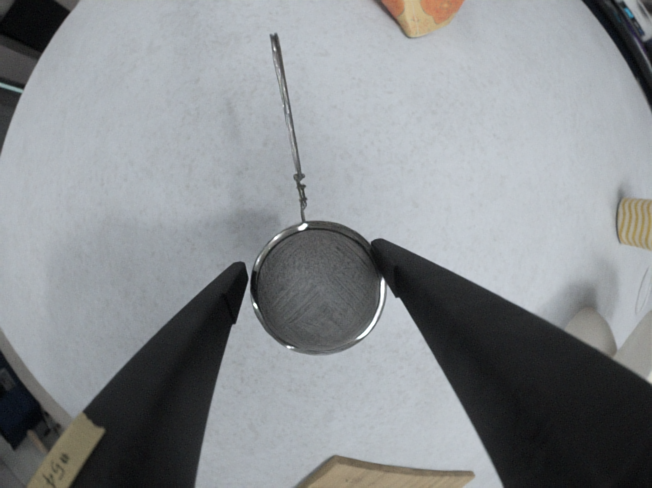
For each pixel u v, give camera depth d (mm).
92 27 146
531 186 215
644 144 226
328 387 228
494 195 213
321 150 198
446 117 200
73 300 198
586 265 237
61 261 191
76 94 164
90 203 187
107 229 192
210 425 229
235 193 198
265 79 186
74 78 159
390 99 195
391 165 203
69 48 145
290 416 231
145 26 161
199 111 186
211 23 171
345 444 242
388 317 221
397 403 237
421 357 230
